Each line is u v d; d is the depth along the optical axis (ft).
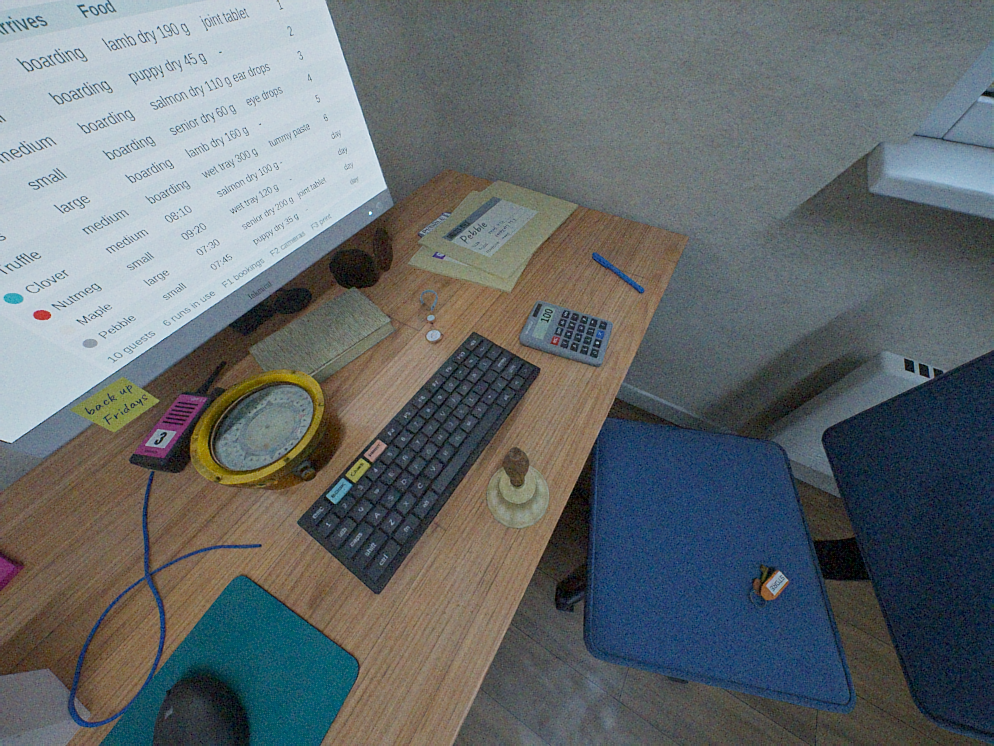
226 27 1.061
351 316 1.919
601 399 1.679
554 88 2.232
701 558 2.044
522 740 2.673
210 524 1.382
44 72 0.820
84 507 1.429
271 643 1.149
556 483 1.450
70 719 1.014
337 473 1.493
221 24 1.049
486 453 1.532
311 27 1.254
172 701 1.004
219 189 1.215
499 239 2.367
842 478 1.961
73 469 1.525
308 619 1.196
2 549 1.341
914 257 1.933
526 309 2.041
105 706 1.074
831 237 2.063
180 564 1.301
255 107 1.208
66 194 0.925
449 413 1.579
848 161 1.786
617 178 2.449
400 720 1.046
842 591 3.185
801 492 3.705
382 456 1.458
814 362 2.716
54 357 1.030
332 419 1.465
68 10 0.814
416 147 2.779
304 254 1.598
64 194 0.922
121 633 1.181
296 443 1.270
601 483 2.340
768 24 1.586
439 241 2.370
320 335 1.842
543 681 2.870
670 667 1.800
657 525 2.171
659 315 3.159
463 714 1.051
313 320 1.907
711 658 1.785
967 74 1.493
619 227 2.501
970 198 1.420
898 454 1.676
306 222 1.540
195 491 1.459
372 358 1.852
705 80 1.838
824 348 2.591
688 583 1.968
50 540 1.357
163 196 1.096
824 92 1.653
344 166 1.587
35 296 0.950
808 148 1.827
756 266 2.407
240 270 1.384
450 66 2.464
